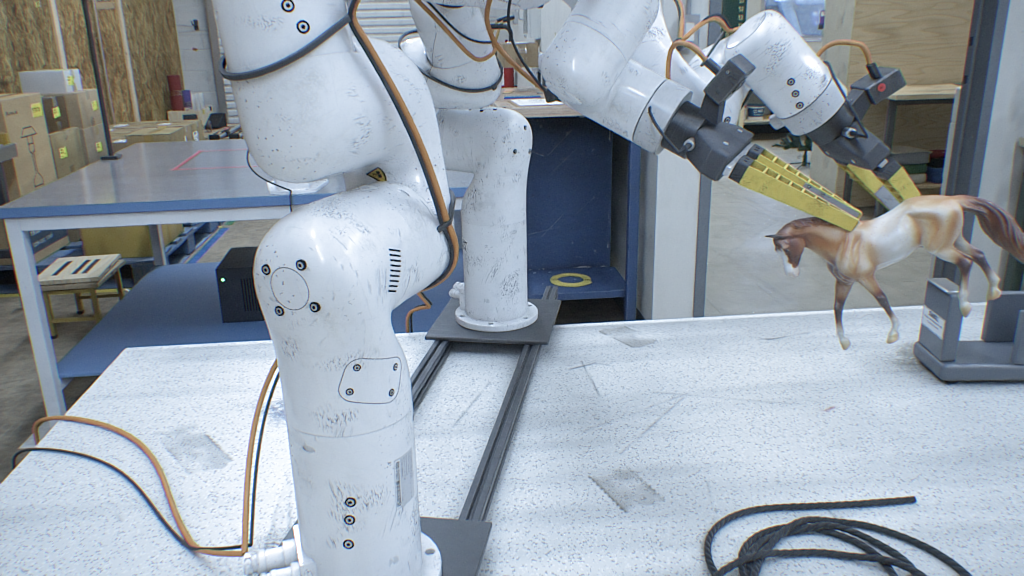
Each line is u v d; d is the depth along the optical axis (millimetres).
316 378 557
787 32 880
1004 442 901
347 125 530
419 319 2918
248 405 1026
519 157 1122
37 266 4008
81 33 5786
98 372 2532
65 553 745
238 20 502
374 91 550
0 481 2370
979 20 2962
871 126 5205
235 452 914
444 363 1139
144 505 817
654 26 882
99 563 730
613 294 3224
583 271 3468
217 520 790
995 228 774
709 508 792
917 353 1100
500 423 924
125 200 2365
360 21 8011
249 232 5124
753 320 1273
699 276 3084
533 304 1286
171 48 7777
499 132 1097
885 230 796
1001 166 3072
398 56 597
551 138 3329
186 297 3205
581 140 3344
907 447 895
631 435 933
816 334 1213
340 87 524
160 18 7501
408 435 609
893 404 993
